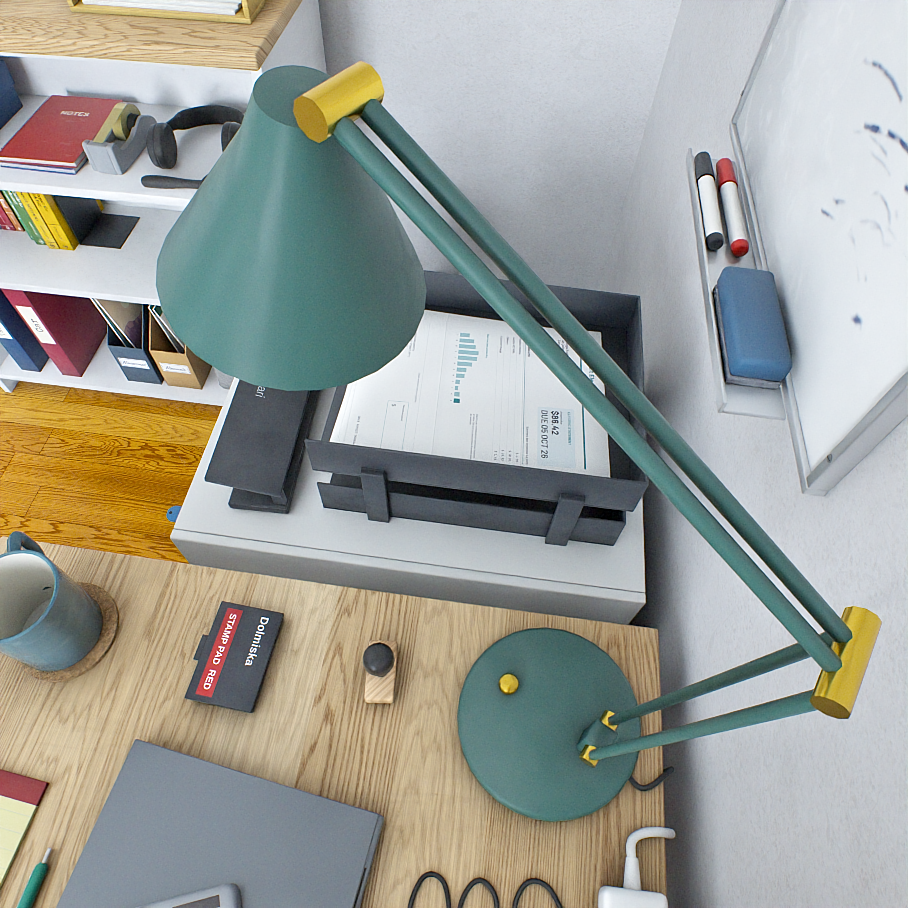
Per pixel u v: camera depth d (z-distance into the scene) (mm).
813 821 381
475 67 1143
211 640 591
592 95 1157
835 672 245
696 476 237
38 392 1670
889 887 307
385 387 717
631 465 669
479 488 648
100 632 595
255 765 548
